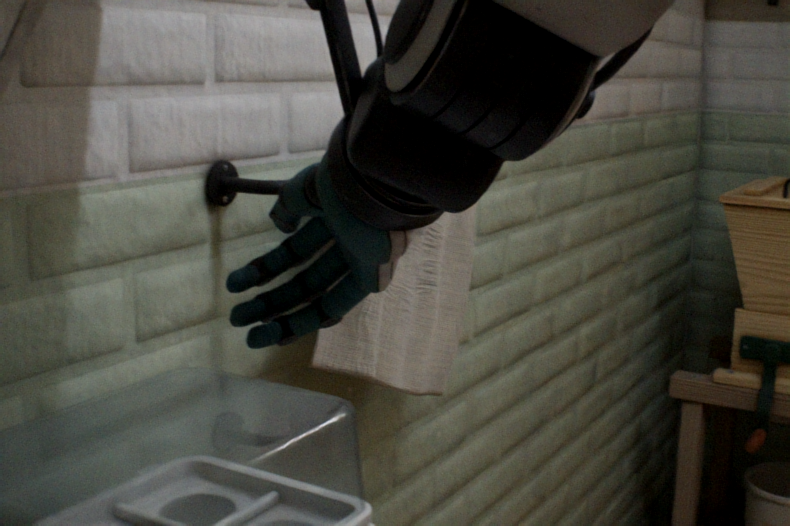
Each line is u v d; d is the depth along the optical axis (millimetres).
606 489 2167
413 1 397
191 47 915
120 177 862
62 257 813
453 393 1463
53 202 799
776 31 2382
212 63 947
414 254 1112
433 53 387
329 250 593
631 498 2346
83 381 846
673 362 2535
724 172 2499
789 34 2368
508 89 389
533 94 391
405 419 1346
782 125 2409
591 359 1984
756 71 2419
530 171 1617
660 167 2245
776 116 2414
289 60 1044
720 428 2442
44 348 805
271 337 592
